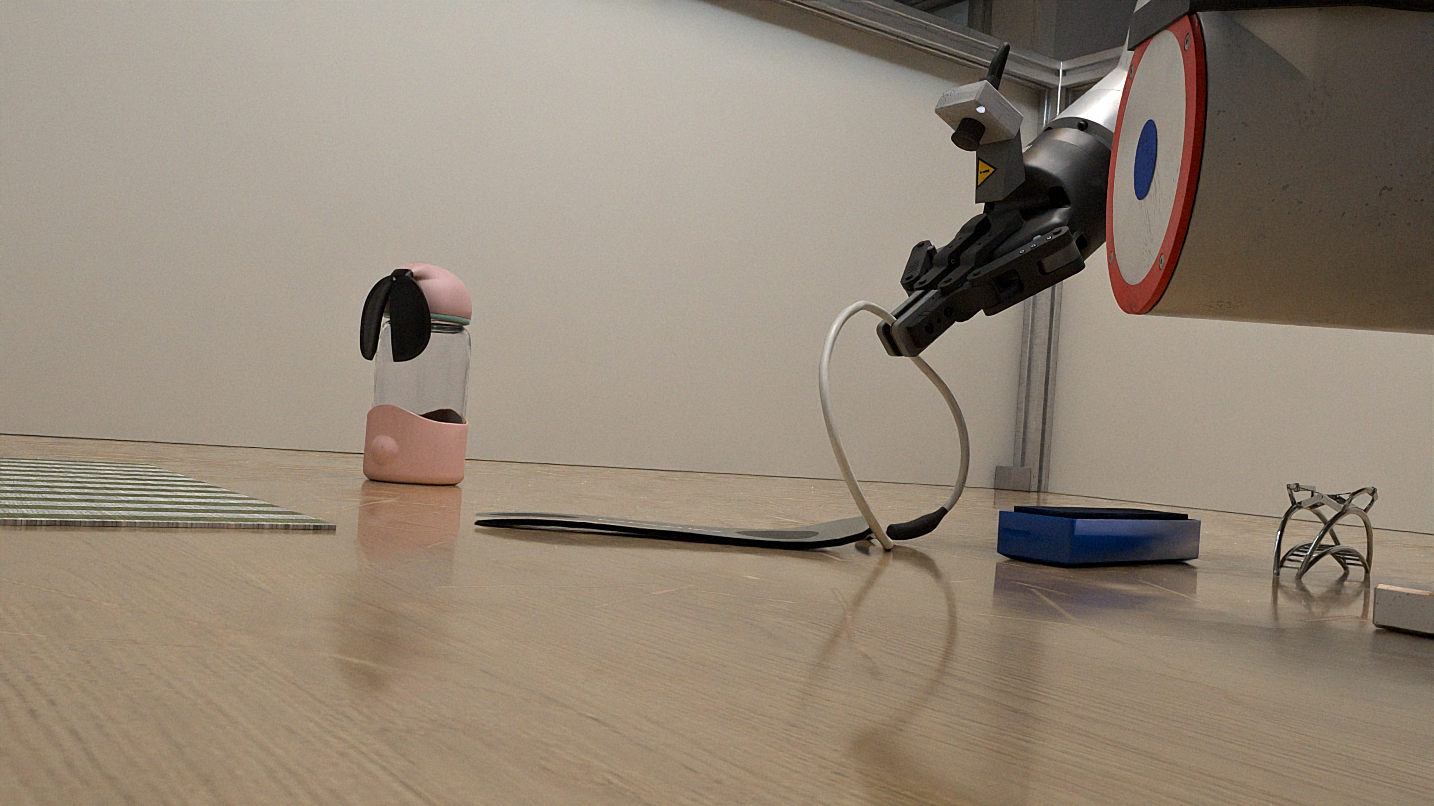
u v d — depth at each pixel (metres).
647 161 1.484
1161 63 0.442
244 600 0.317
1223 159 0.396
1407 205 0.394
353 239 1.281
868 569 0.518
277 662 0.246
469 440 1.360
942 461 1.783
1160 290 0.427
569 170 1.424
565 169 1.421
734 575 0.458
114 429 1.155
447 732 0.203
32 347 1.115
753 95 1.573
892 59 1.709
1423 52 0.387
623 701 0.236
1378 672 0.346
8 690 0.208
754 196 1.577
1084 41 2.801
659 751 0.202
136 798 0.158
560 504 0.765
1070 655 0.333
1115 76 0.742
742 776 0.191
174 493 0.599
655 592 0.394
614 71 1.455
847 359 1.674
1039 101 1.882
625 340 1.472
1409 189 0.392
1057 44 2.751
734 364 1.565
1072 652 0.339
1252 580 0.612
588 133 1.437
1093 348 1.809
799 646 0.314
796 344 1.623
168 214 1.178
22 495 0.528
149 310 1.170
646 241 1.486
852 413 1.682
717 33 1.539
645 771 0.189
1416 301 0.417
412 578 0.382
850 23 1.645
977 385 1.821
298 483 0.767
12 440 1.009
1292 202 0.397
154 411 1.174
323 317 1.265
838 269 1.661
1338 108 0.392
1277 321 0.444
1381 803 0.205
